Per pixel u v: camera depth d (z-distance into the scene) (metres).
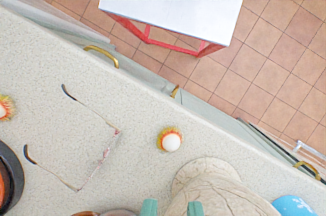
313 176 0.598
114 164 0.359
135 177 0.365
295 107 1.310
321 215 0.395
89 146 0.352
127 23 0.659
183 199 0.236
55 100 0.337
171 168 0.365
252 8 1.203
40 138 0.346
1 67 0.325
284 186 0.381
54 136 0.346
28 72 0.328
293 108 1.310
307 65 1.271
